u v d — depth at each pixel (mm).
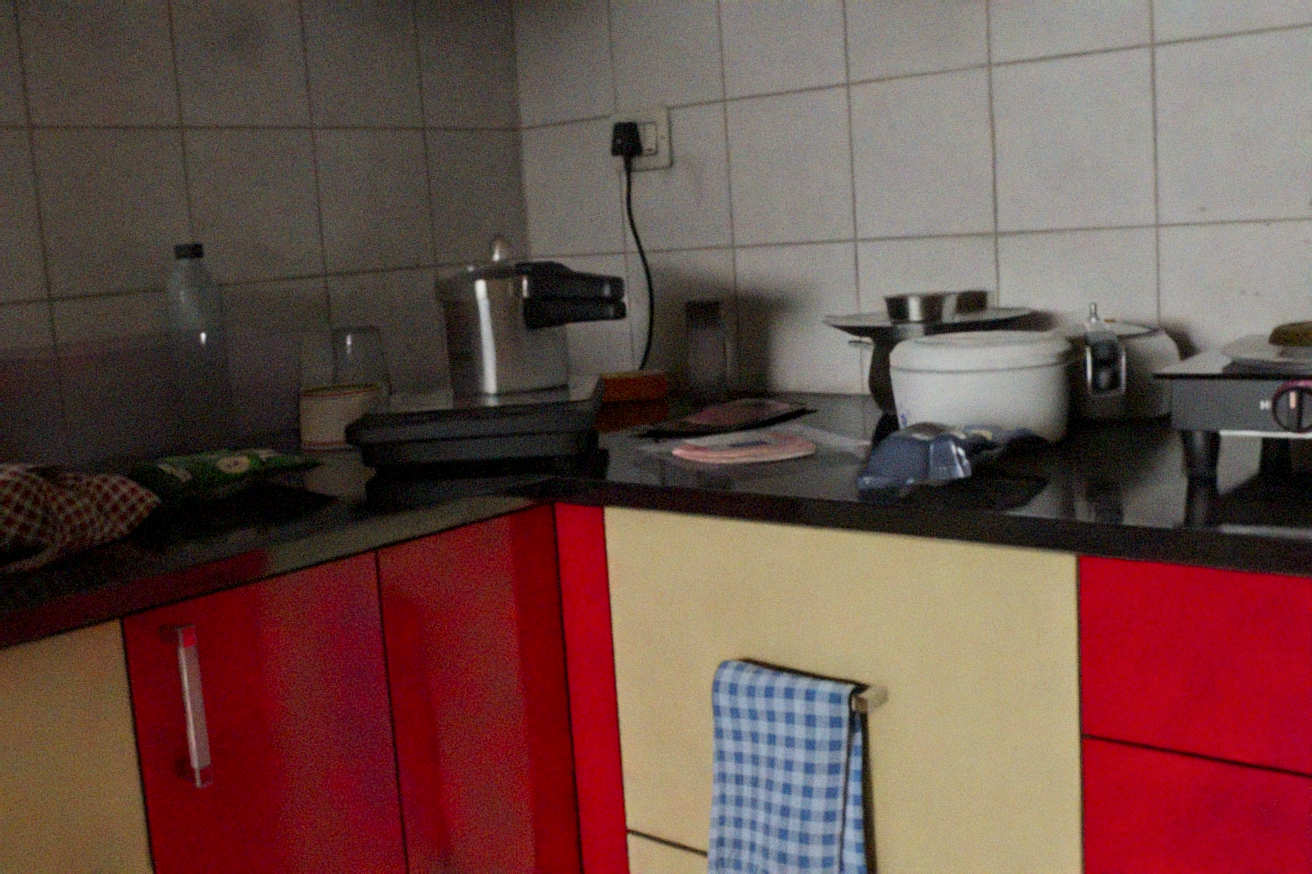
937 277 1794
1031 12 1660
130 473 1361
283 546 1175
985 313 1725
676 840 1402
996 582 1130
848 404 1790
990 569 1132
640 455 1499
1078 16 1624
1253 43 1505
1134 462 1270
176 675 1127
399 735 1303
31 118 1639
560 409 1469
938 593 1166
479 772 1381
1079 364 1488
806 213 1907
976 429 1240
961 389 1352
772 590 1278
